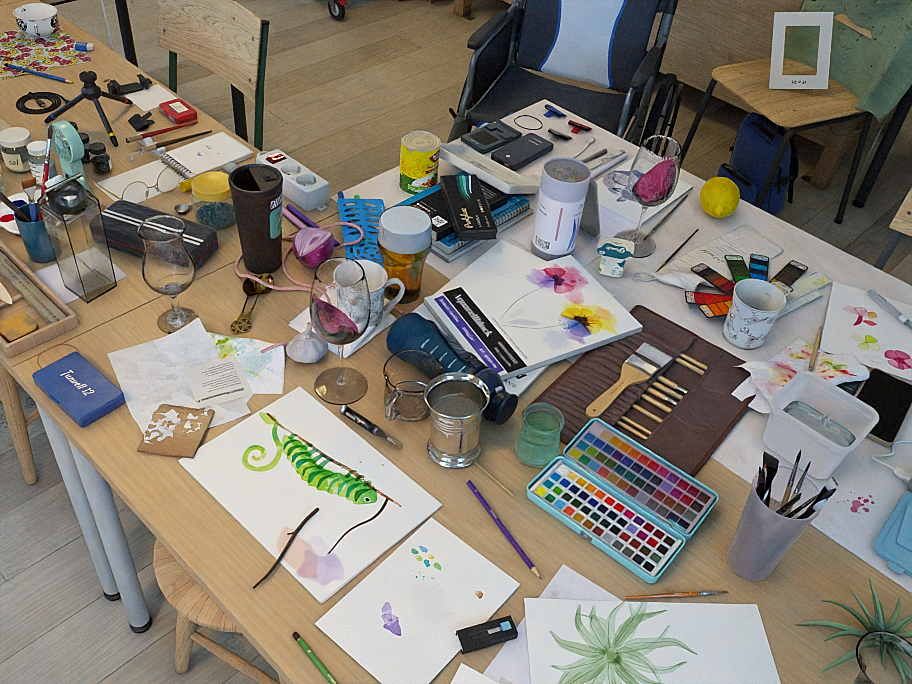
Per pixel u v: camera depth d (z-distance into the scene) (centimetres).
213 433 123.6
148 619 178.6
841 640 108.0
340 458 121.8
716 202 169.7
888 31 270.5
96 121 181.4
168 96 191.2
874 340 149.8
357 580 108.5
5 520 195.7
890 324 153.4
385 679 99.1
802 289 158.9
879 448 132.1
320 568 108.9
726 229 171.6
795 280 160.0
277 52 373.4
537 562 112.5
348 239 156.9
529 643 104.0
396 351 133.7
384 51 382.6
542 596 108.9
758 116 296.6
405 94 355.7
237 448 121.6
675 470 122.6
